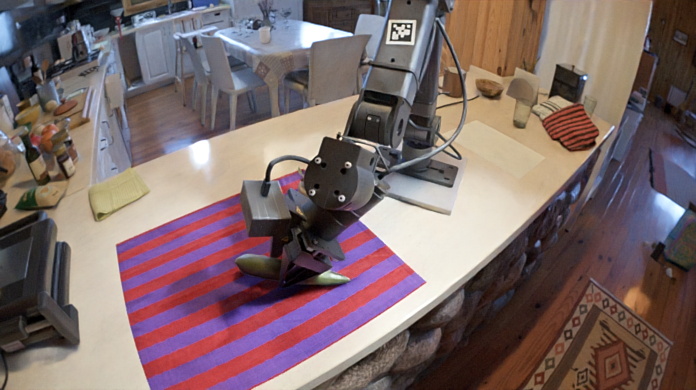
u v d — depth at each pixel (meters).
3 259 0.337
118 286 0.462
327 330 0.436
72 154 0.738
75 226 0.564
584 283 1.507
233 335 0.420
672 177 2.435
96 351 0.360
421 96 0.573
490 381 1.146
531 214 0.631
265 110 3.078
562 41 1.415
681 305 1.244
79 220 0.579
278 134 0.862
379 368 0.628
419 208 0.642
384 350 0.600
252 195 0.378
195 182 0.695
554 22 1.400
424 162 0.685
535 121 1.000
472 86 1.216
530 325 1.344
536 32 1.285
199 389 0.349
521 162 0.786
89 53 1.720
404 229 0.597
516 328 1.340
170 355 0.381
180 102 3.328
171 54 3.613
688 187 2.298
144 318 0.422
